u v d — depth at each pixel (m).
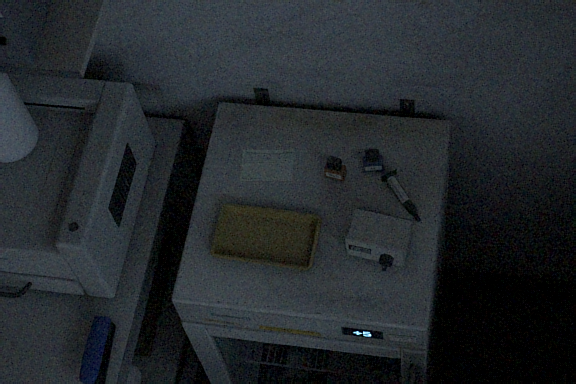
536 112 2.061
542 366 2.687
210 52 2.074
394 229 1.906
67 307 2.085
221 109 2.173
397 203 2.015
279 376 2.590
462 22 1.863
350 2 1.868
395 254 1.898
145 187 2.205
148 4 1.974
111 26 2.056
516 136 2.146
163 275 2.658
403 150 2.073
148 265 2.117
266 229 2.016
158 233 2.164
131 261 2.120
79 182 1.948
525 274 2.683
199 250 2.013
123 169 2.043
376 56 1.993
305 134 2.118
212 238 2.023
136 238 2.146
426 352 1.969
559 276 2.660
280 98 2.174
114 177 2.002
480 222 2.486
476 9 1.826
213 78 2.152
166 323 2.640
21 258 1.973
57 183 2.007
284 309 1.931
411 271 1.941
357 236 1.907
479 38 1.893
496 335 2.742
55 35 1.707
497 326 2.755
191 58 2.104
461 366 2.711
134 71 2.180
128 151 2.062
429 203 2.008
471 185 2.345
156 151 2.247
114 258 2.046
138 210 2.179
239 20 1.969
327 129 2.118
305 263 1.970
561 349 2.704
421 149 2.070
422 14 1.863
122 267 2.102
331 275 1.955
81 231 1.895
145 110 2.307
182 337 2.616
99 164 1.963
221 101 2.222
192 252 2.012
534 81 1.976
